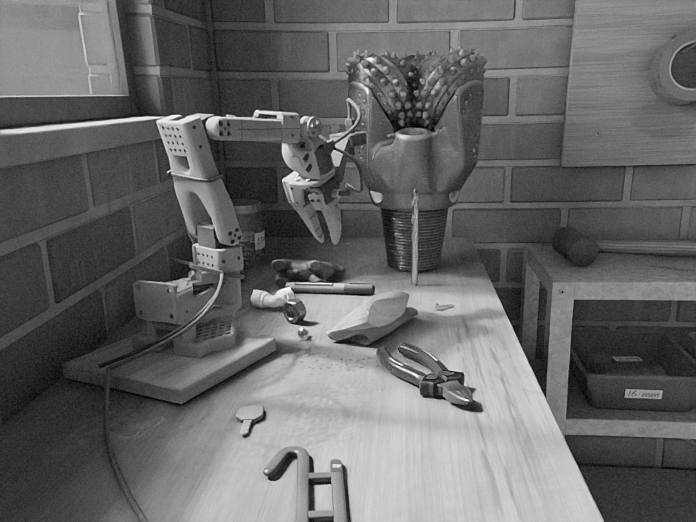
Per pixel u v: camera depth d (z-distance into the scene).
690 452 1.543
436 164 1.053
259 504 0.510
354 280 1.092
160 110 1.091
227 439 0.603
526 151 1.373
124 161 0.936
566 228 1.294
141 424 0.634
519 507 0.505
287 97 1.360
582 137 1.333
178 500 0.518
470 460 0.566
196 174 0.737
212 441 0.600
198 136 0.724
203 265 0.793
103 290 0.875
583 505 0.509
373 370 0.743
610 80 1.304
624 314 1.460
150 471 0.557
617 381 1.222
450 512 0.499
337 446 0.588
